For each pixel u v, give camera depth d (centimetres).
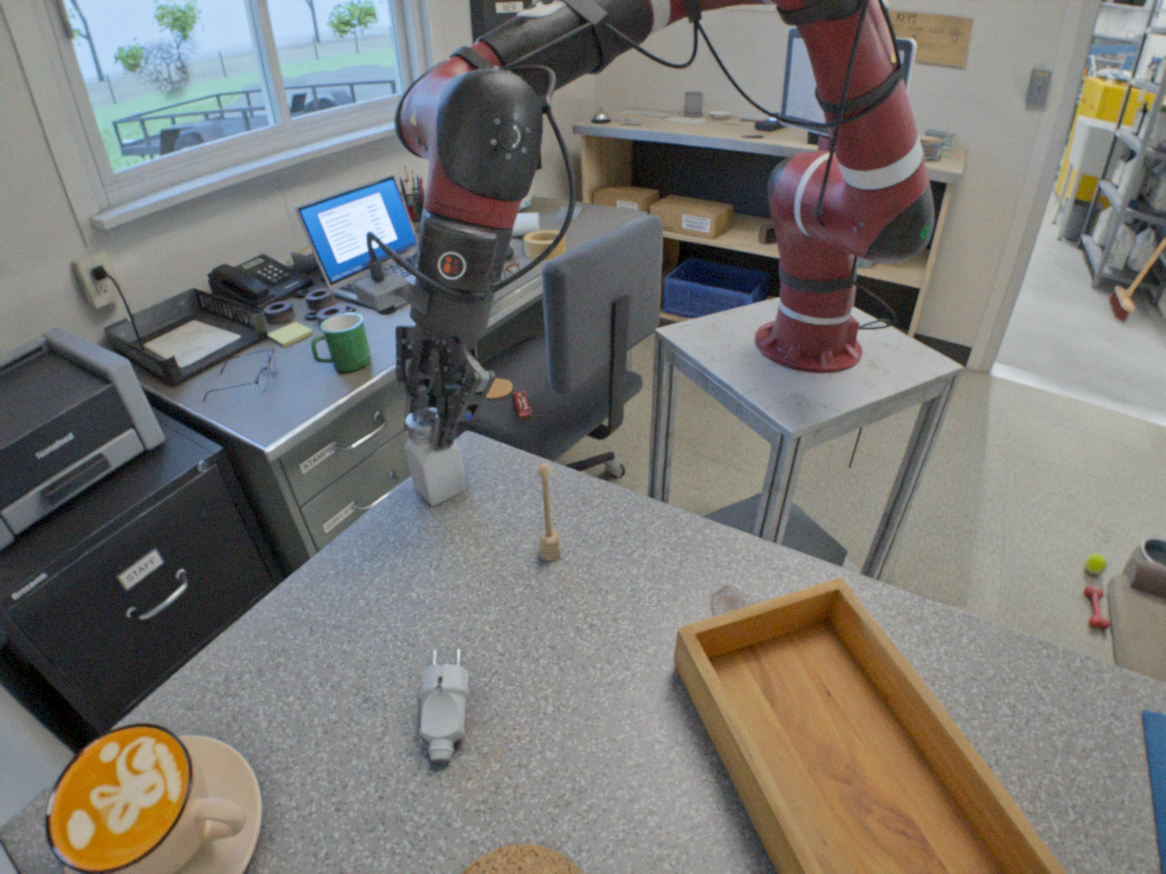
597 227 191.4
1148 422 225.4
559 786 42.3
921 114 219.2
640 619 53.9
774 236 244.3
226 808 34.6
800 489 201.5
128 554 98.5
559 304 123.1
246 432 108.2
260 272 158.1
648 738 45.1
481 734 45.7
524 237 171.5
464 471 70.9
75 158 117.6
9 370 105.3
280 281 157.7
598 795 41.7
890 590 55.1
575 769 43.3
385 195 164.8
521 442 151.4
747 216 275.3
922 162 72.5
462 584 57.6
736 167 267.8
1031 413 232.4
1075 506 188.6
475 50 59.1
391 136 193.3
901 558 175.6
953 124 214.8
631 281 140.4
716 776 42.5
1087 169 373.6
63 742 100.5
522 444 151.2
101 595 95.6
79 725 136.1
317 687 48.9
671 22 67.0
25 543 90.0
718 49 245.9
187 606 111.9
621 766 43.4
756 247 242.3
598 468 213.4
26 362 107.8
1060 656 47.8
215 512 112.3
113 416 100.4
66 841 31.3
